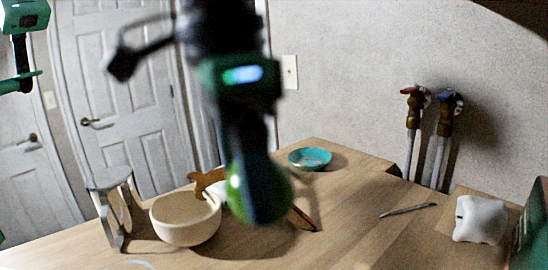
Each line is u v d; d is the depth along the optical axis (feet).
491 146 1.178
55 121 3.890
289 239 1.171
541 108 0.867
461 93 1.273
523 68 0.911
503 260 0.755
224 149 0.646
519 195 1.051
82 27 3.834
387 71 1.673
